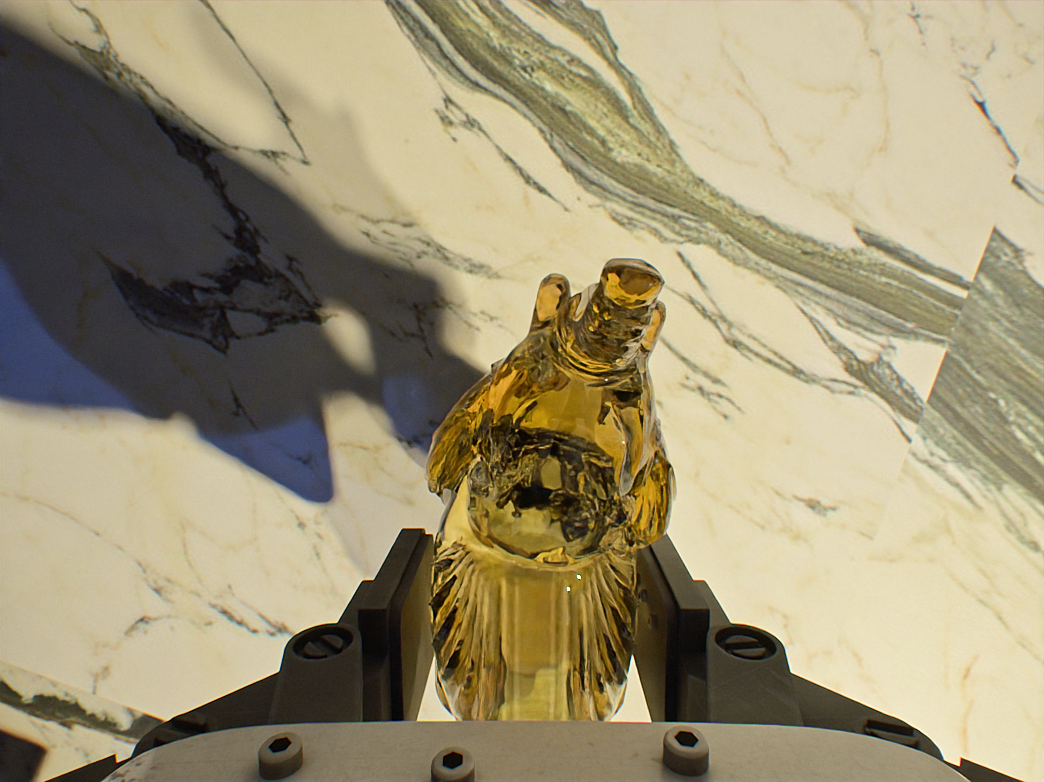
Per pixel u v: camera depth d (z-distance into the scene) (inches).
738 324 7.51
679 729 2.60
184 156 7.54
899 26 7.52
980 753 7.46
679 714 4.26
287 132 7.54
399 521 7.50
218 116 7.54
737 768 2.54
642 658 5.23
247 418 7.52
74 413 7.52
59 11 7.56
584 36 7.53
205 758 2.66
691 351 7.50
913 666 7.47
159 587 7.51
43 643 7.51
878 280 7.50
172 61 7.55
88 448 7.52
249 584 7.50
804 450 7.49
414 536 5.46
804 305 7.50
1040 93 7.51
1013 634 7.47
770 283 7.51
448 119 7.53
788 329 7.50
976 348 7.49
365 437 7.51
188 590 7.51
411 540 5.37
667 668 4.32
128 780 2.56
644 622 5.13
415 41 7.54
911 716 7.47
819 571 7.48
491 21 7.54
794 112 7.52
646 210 7.52
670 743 2.52
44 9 7.56
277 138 7.54
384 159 7.53
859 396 7.50
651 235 7.52
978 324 7.50
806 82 7.52
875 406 7.49
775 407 7.50
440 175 7.53
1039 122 7.51
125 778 2.57
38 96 7.55
